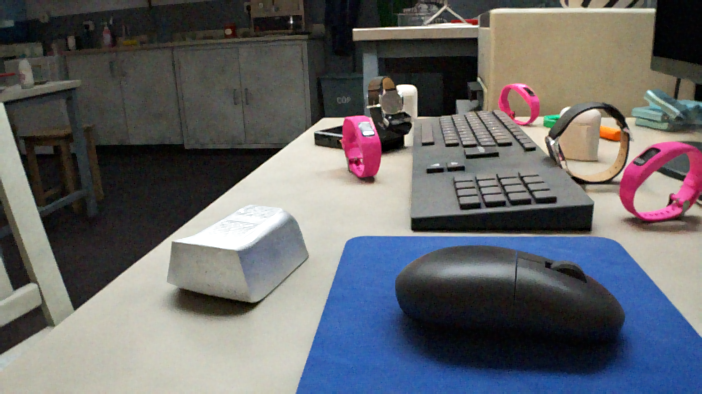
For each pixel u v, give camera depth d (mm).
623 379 209
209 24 4288
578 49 852
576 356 228
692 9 546
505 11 856
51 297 849
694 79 547
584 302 222
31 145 2710
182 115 3988
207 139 4014
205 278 296
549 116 790
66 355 248
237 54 3765
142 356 248
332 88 3931
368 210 442
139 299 304
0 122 787
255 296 292
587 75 862
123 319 282
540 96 887
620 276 298
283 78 3762
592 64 855
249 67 3780
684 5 570
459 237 367
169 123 4050
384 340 249
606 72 855
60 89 2350
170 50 3863
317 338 253
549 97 885
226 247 288
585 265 315
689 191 387
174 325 275
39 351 252
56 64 3976
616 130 654
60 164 2979
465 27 1256
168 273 306
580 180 486
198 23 4301
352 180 531
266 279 305
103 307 295
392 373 224
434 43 1303
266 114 3869
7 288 783
